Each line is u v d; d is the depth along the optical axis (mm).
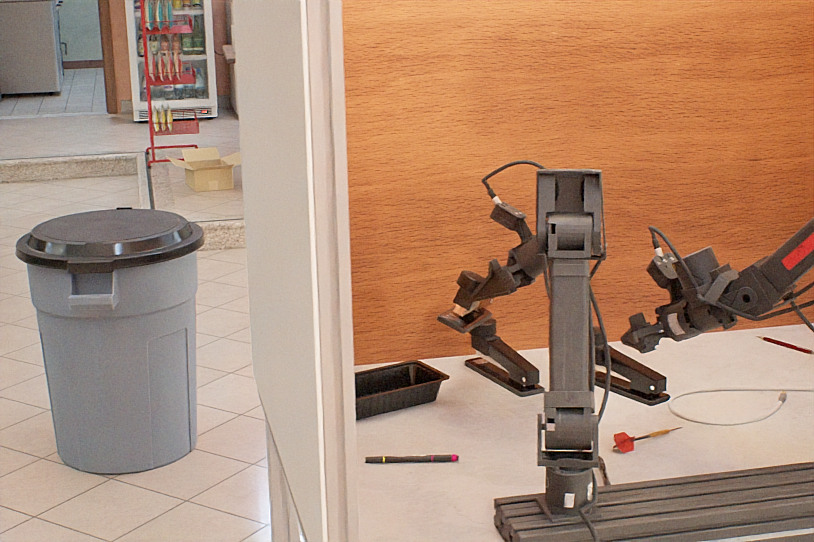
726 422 2160
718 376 2383
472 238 2464
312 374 1614
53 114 10277
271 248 1960
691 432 2138
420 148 2398
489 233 2468
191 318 4129
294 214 1664
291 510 2465
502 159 2437
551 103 2429
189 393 4169
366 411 2214
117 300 3883
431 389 2270
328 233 1552
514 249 2133
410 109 2376
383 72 2348
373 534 1818
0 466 4160
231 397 4698
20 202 7890
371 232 2419
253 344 2385
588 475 1754
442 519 1858
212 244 6690
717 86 2490
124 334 3943
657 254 2037
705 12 2447
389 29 2331
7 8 11001
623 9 2412
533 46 2394
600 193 1818
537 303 2526
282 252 1825
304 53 1483
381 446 2111
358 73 2339
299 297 1680
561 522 1751
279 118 1739
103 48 10115
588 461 1746
